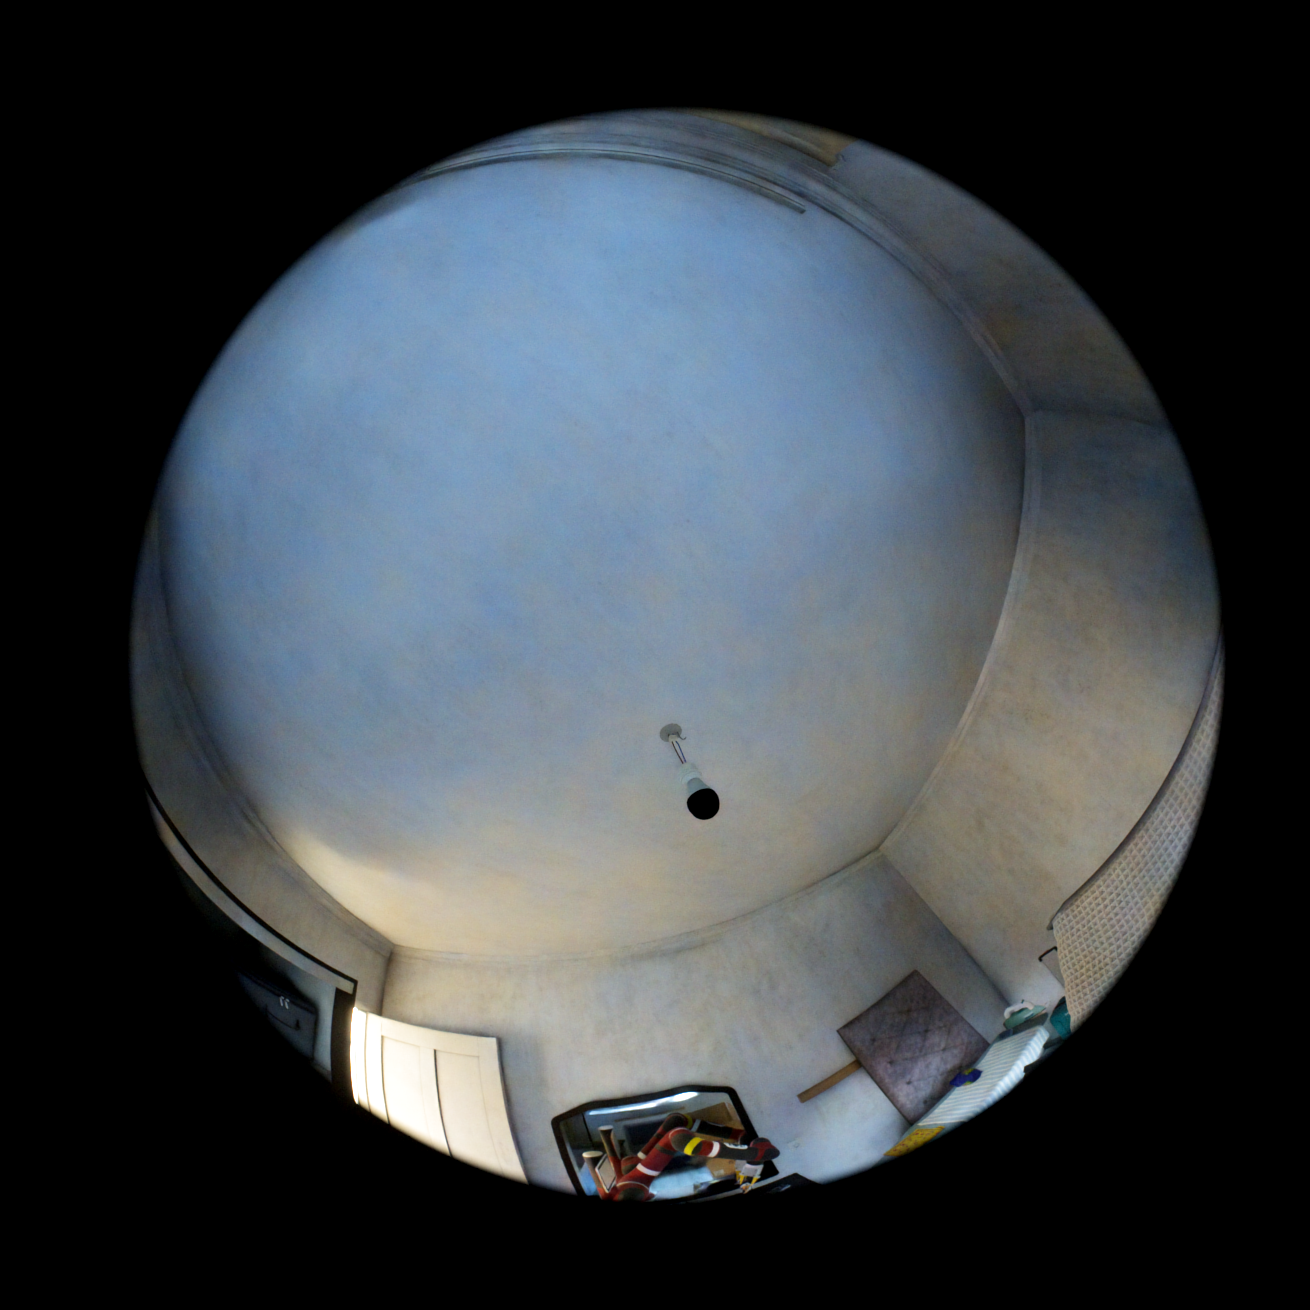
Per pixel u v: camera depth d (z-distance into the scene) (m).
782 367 0.430
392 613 0.413
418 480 0.347
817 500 0.572
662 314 0.337
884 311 0.383
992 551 0.889
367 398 0.241
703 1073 0.626
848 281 0.334
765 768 0.867
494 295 0.237
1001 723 1.191
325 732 0.423
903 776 1.359
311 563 0.309
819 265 0.307
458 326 0.246
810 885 1.686
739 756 0.806
